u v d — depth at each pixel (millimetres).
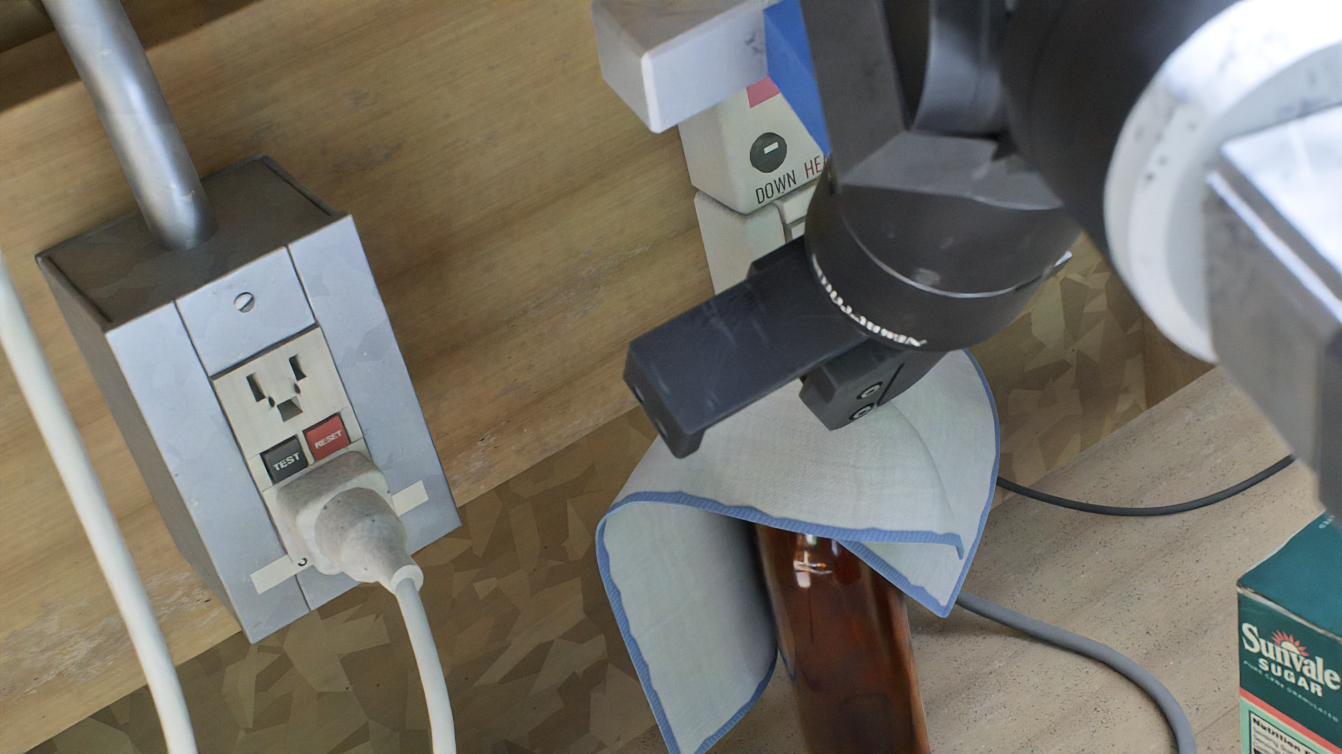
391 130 620
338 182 618
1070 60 295
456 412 683
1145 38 281
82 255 567
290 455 577
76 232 577
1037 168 320
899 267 429
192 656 665
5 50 609
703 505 572
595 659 869
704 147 669
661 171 688
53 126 559
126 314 538
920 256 420
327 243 557
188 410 555
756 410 579
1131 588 783
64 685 642
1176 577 783
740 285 467
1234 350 271
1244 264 258
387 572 556
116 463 617
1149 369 996
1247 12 269
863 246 435
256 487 579
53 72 564
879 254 429
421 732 829
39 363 376
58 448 390
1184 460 836
